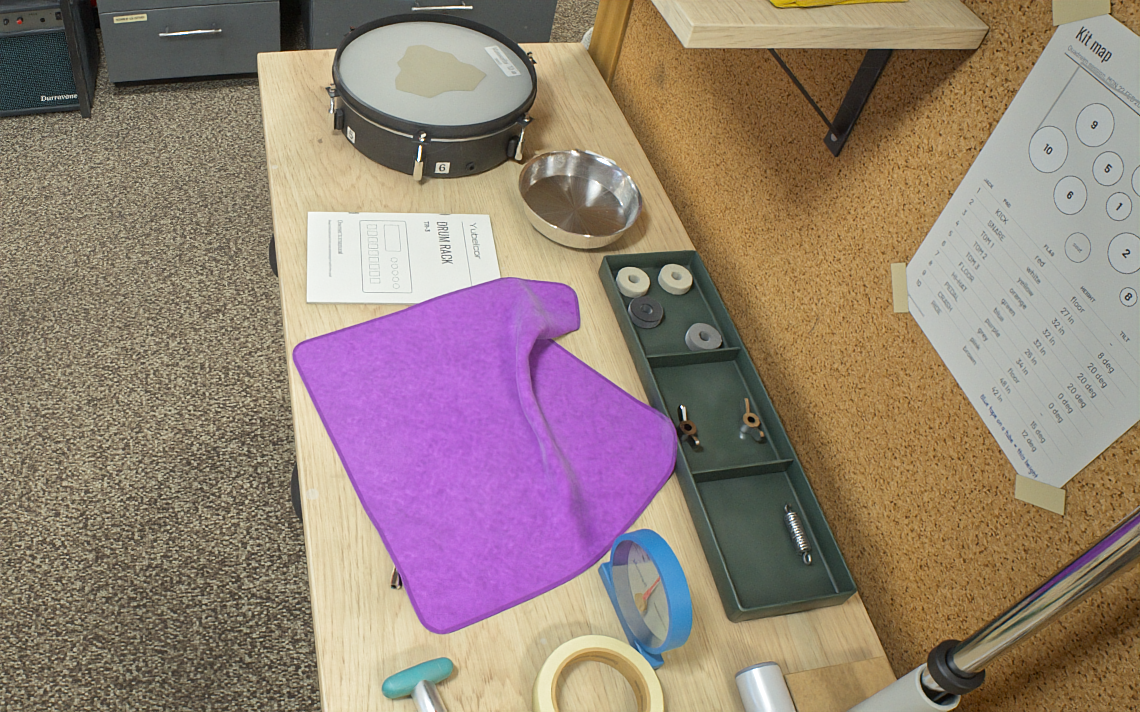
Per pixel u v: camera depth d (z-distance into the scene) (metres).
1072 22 0.492
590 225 1.020
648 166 1.109
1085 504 0.506
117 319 2.001
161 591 1.574
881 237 0.702
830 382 0.787
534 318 0.894
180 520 1.670
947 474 0.634
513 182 1.089
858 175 0.726
